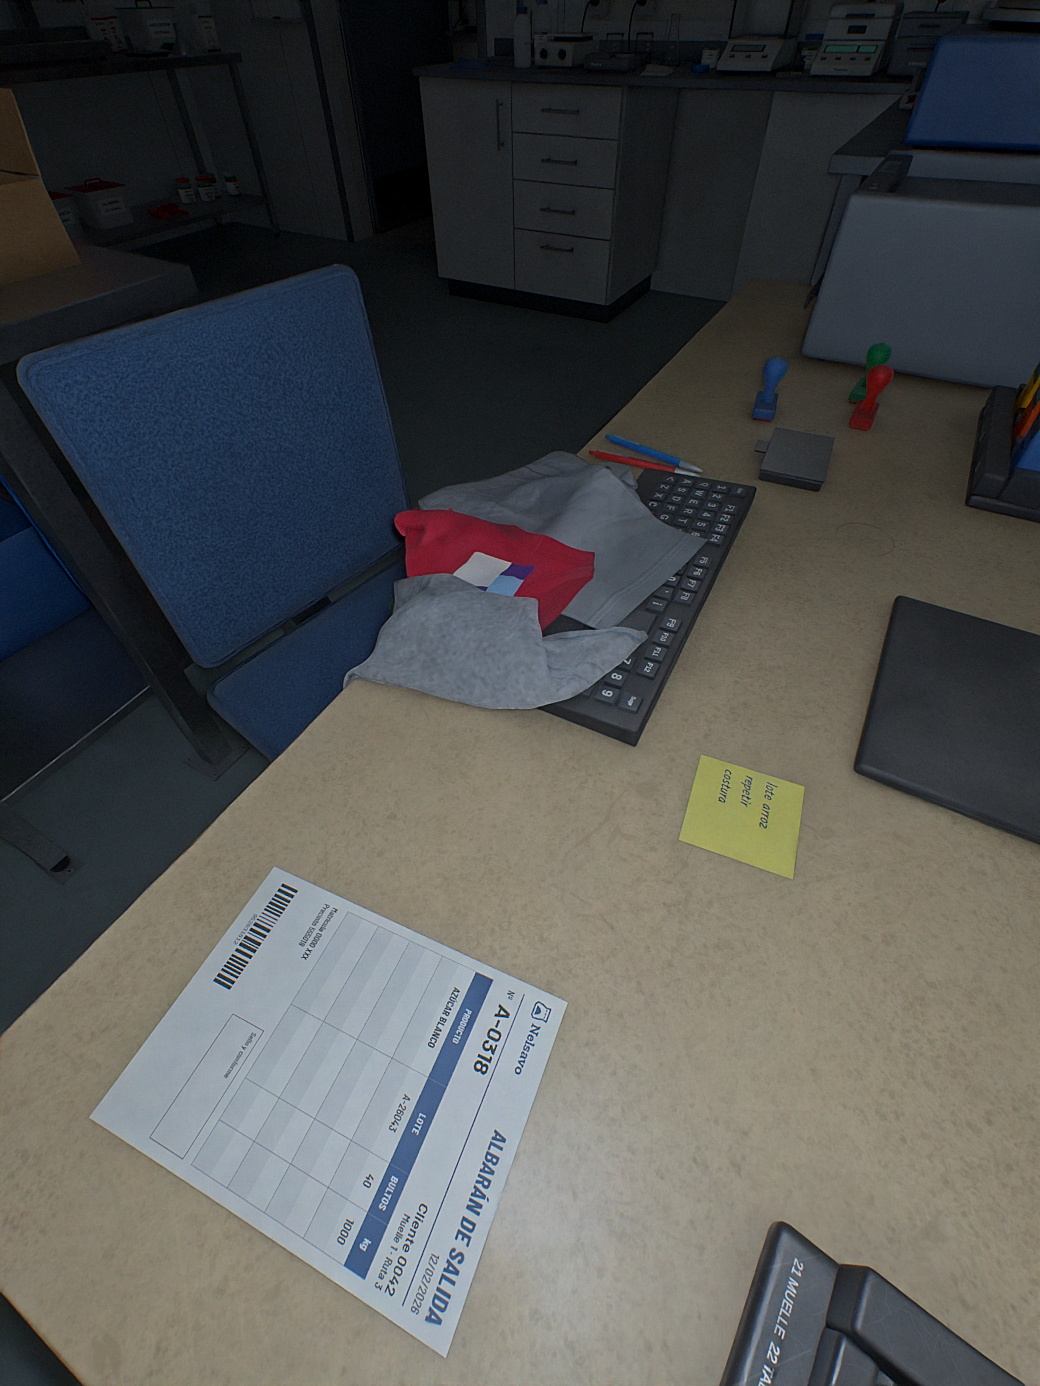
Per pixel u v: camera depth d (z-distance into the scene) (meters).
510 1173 0.309
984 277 0.809
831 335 0.930
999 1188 0.304
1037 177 0.957
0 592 1.208
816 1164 0.310
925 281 0.839
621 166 2.625
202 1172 0.310
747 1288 0.282
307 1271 0.287
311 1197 0.303
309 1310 0.279
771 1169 0.309
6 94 0.851
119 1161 0.314
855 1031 0.349
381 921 0.392
